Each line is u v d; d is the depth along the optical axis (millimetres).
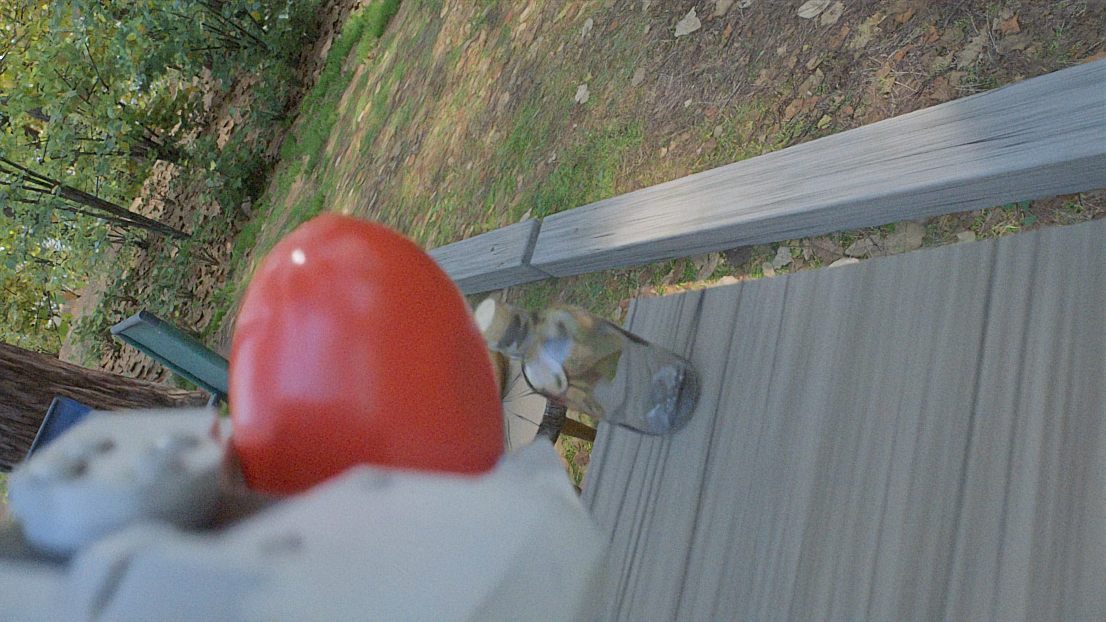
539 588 75
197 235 6563
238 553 75
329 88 5593
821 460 274
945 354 251
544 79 2591
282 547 77
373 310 129
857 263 293
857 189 1220
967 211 1150
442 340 133
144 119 9888
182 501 88
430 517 85
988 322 243
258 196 6296
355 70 5177
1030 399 225
